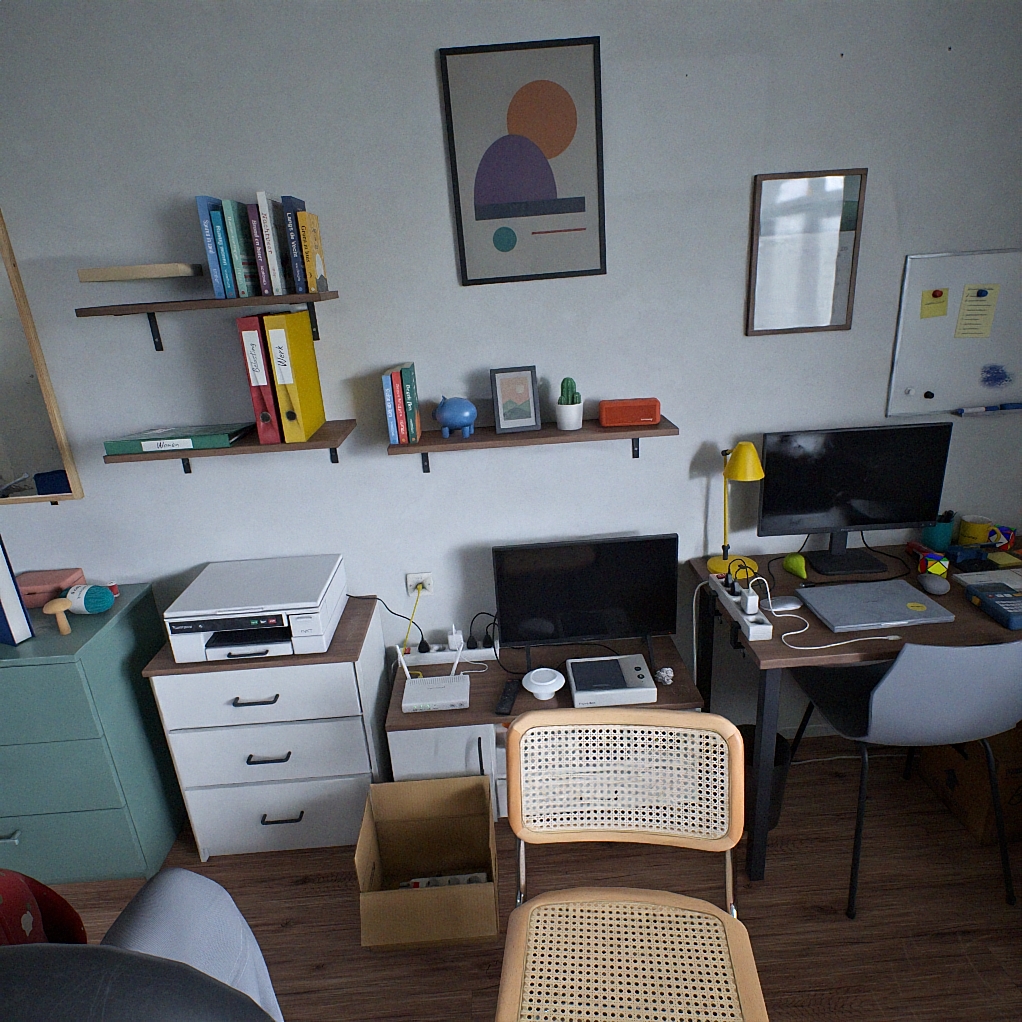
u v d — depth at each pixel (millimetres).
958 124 1788
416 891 1691
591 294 1895
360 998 1650
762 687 1690
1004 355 1992
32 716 1781
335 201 1788
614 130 1759
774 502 2008
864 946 1696
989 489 2147
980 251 1887
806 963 1665
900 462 1968
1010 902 1774
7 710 1771
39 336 1871
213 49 1662
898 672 1560
